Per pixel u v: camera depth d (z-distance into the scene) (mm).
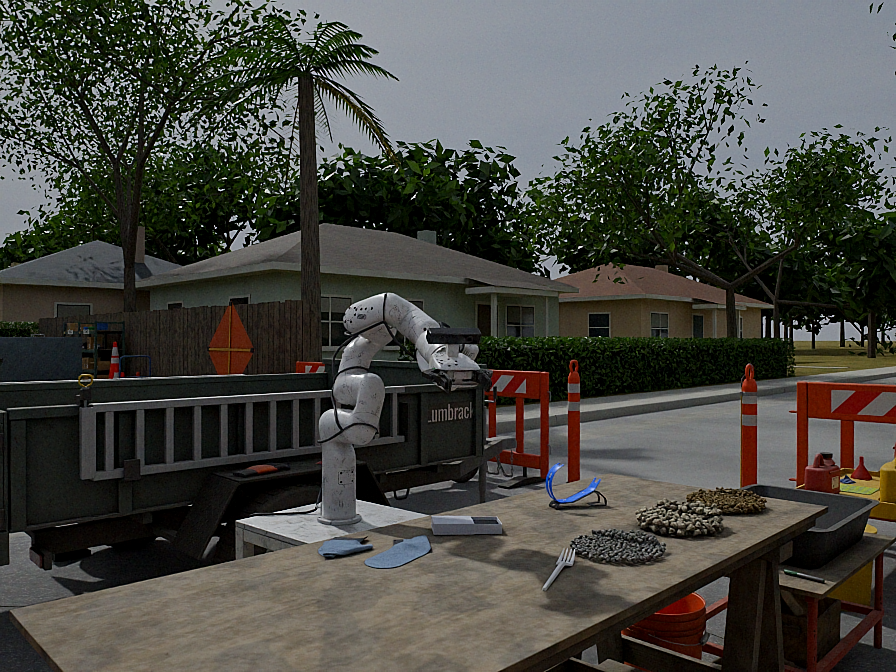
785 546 1854
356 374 2005
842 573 2462
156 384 4319
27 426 2487
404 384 4593
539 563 1534
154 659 1058
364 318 1954
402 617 1233
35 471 2503
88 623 1189
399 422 3658
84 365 13768
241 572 1467
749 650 1827
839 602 2922
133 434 2749
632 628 2422
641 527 1825
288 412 3236
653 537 1650
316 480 3339
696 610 2532
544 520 1900
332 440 1990
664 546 1600
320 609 1268
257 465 2933
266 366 9984
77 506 2601
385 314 1915
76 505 2599
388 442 3545
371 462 3568
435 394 3878
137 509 2746
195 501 2863
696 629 2372
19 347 10287
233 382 4681
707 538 1718
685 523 1733
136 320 13425
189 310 11771
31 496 2493
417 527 1830
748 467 4849
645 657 2315
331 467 1977
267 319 9975
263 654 1082
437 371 1612
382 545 1668
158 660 1055
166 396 4366
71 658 1055
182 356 11951
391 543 1685
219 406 2938
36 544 2665
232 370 9171
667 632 2350
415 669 1035
